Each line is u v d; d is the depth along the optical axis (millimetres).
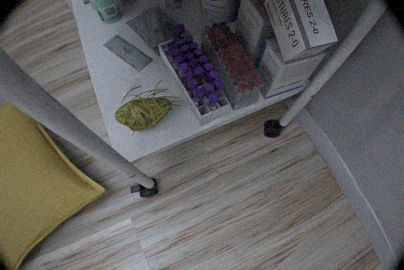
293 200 562
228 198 563
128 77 419
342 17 366
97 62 433
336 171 564
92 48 448
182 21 479
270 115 656
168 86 411
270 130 586
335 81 455
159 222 539
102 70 425
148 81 415
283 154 610
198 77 347
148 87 410
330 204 558
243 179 582
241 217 546
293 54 285
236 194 567
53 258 497
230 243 522
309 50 276
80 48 753
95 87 410
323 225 538
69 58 736
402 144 352
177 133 375
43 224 459
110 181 575
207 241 524
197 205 556
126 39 457
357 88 407
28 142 502
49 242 511
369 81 373
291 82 377
